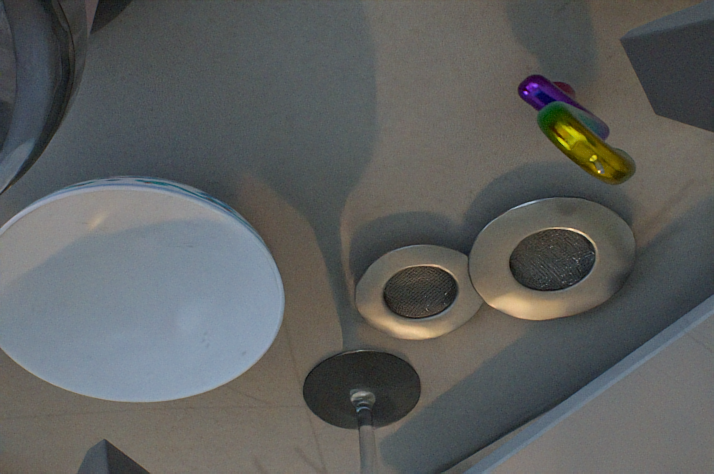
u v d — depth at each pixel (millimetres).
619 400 511
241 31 437
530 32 445
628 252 494
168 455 561
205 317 485
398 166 475
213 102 454
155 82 447
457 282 499
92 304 483
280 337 523
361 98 457
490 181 482
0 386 530
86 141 460
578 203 478
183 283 488
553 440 523
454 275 496
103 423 547
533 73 455
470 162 476
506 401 554
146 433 552
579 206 479
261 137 464
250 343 463
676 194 491
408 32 442
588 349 538
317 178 476
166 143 463
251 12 433
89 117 454
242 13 433
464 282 499
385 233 494
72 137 459
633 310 526
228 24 435
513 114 465
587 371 546
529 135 471
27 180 469
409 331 511
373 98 457
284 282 506
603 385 508
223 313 482
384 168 476
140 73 445
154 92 450
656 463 535
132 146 463
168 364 478
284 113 458
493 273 496
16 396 534
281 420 552
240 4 431
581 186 486
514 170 480
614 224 485
